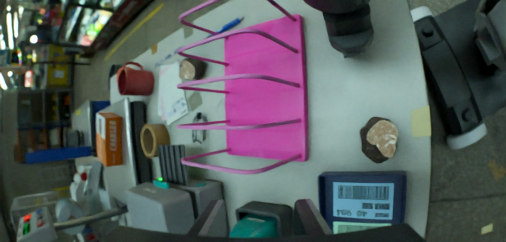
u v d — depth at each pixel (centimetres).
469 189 74.1
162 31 201.0
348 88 33.7
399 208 29.3
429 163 27.0
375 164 31.9
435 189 85.0
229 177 49.2
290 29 36.8
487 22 32.7
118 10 210.1
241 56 43.1
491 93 56.2
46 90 437.9
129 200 46.1
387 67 29.9
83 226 78.5
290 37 36.9
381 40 30.0
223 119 49.0
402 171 28.7
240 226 37.4
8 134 354.0
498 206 62.5
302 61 36.2
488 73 56.2
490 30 32.6
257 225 36.9
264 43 39.9
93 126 128.1
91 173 99.6
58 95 503.0
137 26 235.6
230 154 46.2
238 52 43.4
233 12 45.9
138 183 66.5
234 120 45.0
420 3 82.1
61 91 511.5
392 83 29.7
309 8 36.2
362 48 23.6
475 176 72.3
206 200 45.4
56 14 170.1
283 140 39.0
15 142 373.9
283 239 5.6
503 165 62.4
